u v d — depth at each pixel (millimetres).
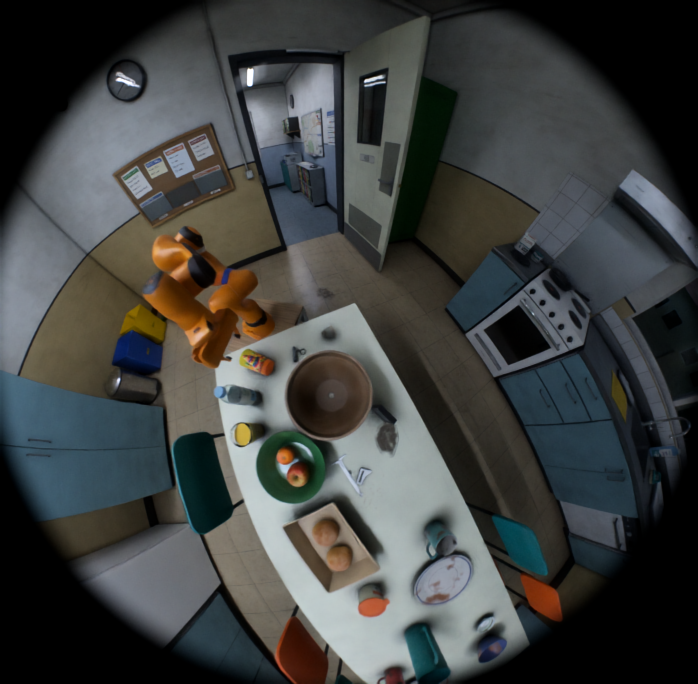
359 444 497
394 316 1633
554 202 585
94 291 738
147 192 738
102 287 838
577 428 521
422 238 2123
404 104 539
